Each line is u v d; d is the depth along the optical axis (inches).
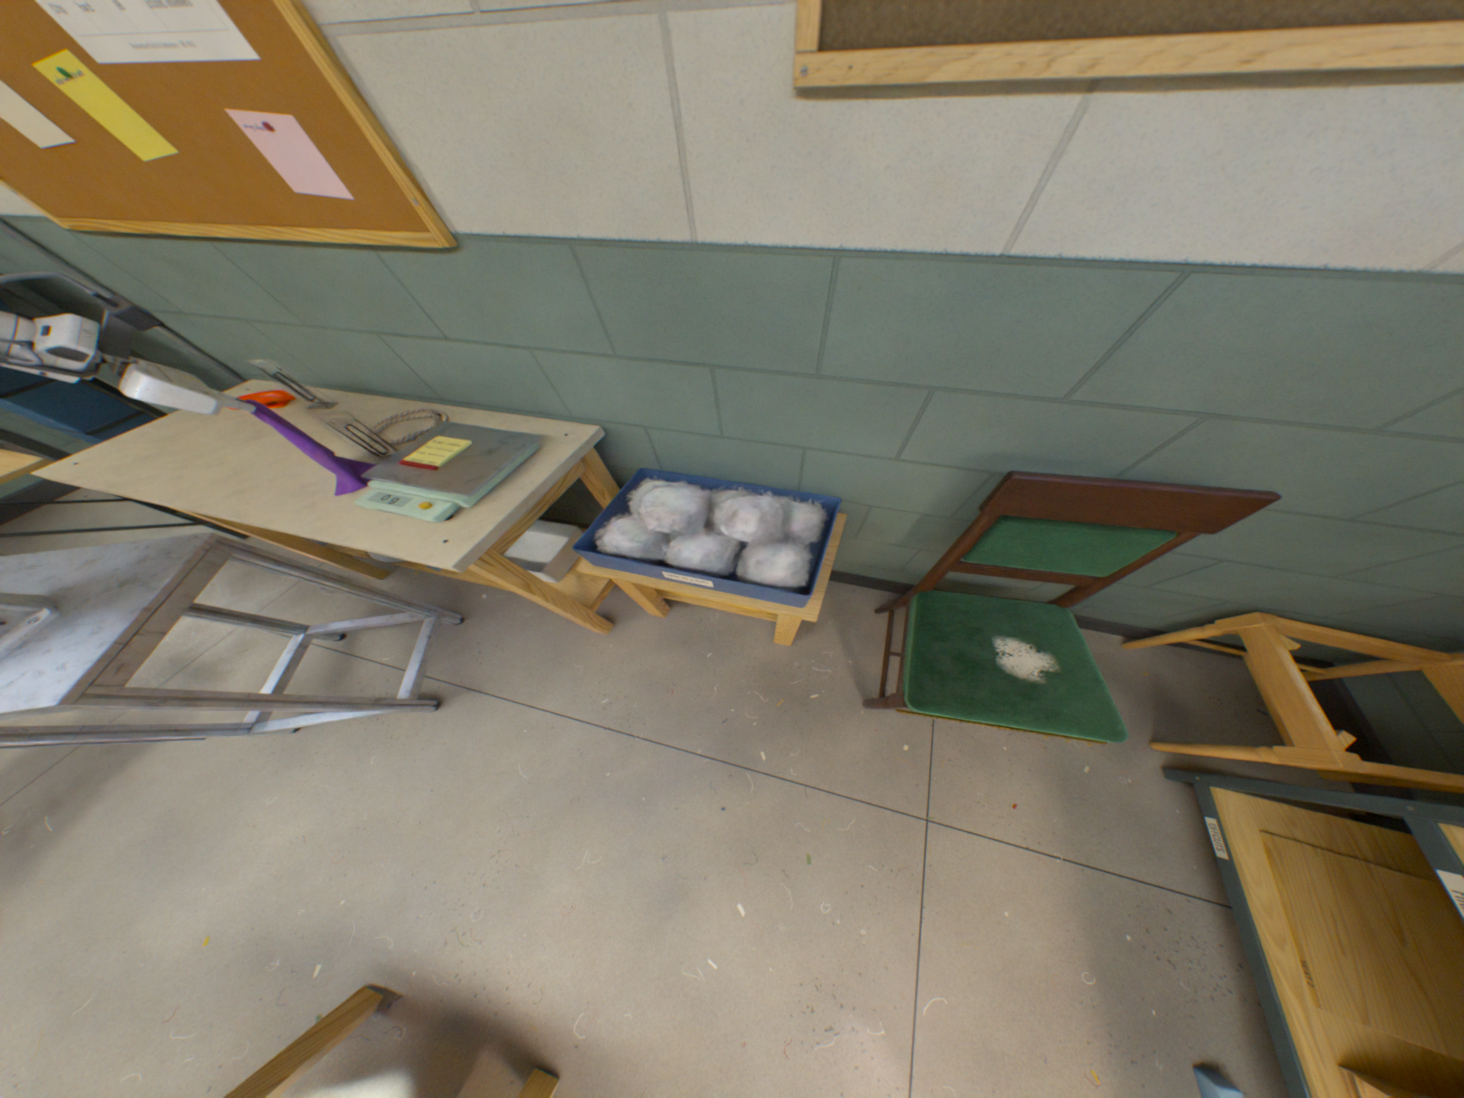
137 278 33.37
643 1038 30.94
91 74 19.25
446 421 34.26
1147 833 38.51
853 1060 30.01
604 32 14.27
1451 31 10.38
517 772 43.24
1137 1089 28.86
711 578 30.64
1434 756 36.62
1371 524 26.19
